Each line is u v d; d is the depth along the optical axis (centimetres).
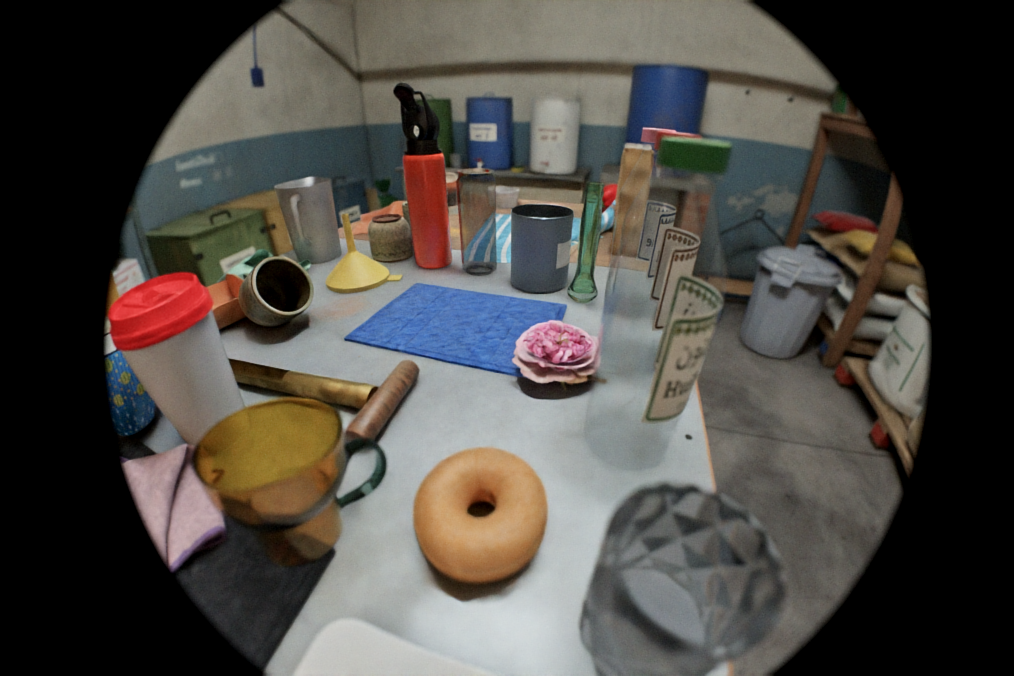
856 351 180.7
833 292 203.9
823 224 206.6
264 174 216.2
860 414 152.2
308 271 66.2
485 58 247.3
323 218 65.9
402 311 52.2
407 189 60.3
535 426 34.3
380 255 68.8
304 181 69.2
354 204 235.8
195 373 25.9
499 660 18.7
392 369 41.4
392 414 35.3
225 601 19.4
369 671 16.5
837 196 226.7
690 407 36.7
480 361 42.2
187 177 167.4
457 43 246.0
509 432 33.6
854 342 181.5
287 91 216.1
